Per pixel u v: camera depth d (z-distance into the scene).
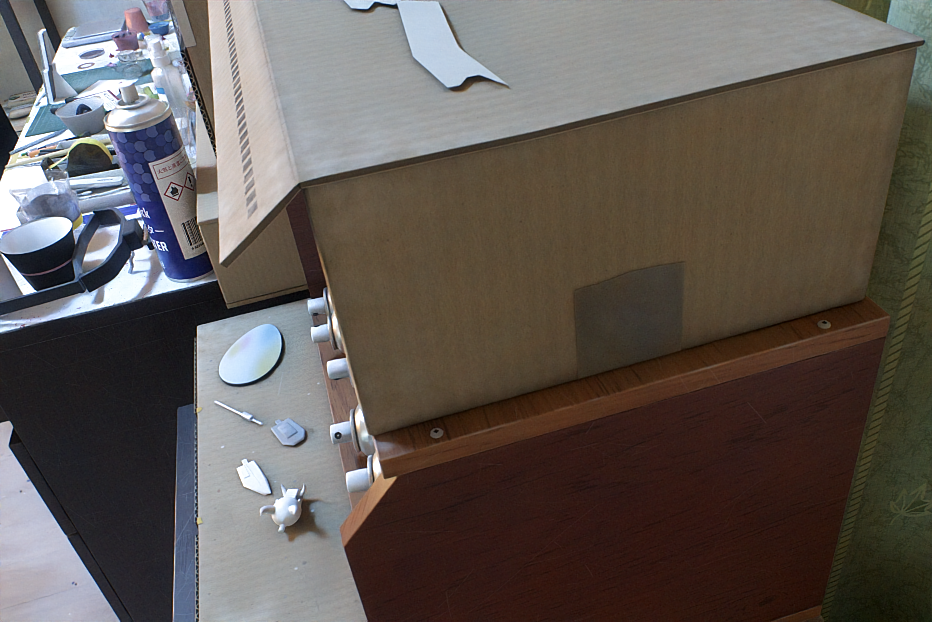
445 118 0.297
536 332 0.335
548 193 0.300
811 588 0.483
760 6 0.350
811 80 0.302
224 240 0.287
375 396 0.331
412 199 0.286
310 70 0.353
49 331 0.892
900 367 0.475
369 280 0.300
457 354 0.330
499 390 0.347
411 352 0.323
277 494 0.639
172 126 0.834
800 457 0.408
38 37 1.383
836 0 0.465
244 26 0.440
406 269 0.302
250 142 0.326
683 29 0.338
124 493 1.049
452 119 0.295
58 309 0.901
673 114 0.295
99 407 0.967
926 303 0.447
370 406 0.333
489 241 0.305
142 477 1.042
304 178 0.270
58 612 1.429
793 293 0.361
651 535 0.411
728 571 0.449
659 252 0.329
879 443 0.514
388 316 0.311
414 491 0.349
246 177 0.307
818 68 0.298
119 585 1.136
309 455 0.670
